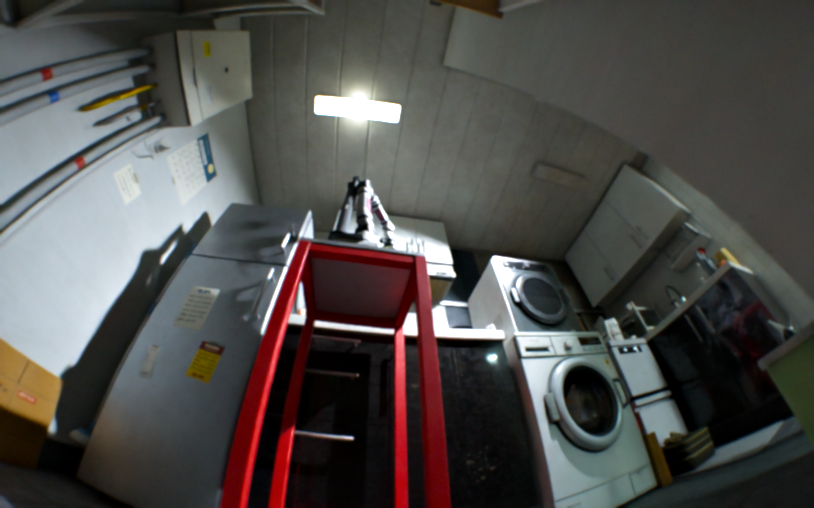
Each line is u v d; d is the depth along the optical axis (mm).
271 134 1785
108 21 401
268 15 1172
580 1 291
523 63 518
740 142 115
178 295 901
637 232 1732
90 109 461
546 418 829
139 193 832
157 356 702
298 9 933
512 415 868
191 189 1218
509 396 926
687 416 901
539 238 2574
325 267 803
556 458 714
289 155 1924
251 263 1109
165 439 530
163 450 505
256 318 912
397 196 2234
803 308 522
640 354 1225
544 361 1019
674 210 1371
